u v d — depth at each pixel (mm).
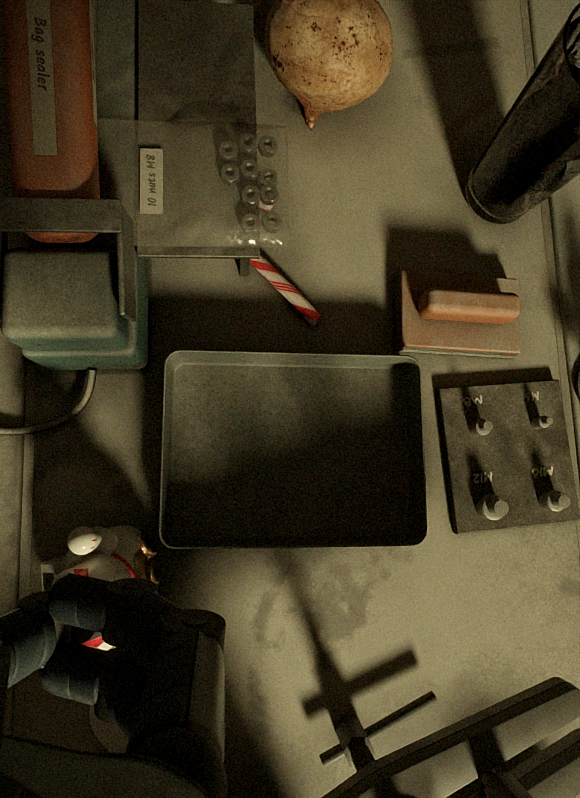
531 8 465
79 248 303
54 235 291
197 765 80
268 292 407
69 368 365
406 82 447
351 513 387
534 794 265
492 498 381
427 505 396
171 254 340
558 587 397
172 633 125
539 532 402
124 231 291
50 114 278
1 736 68
